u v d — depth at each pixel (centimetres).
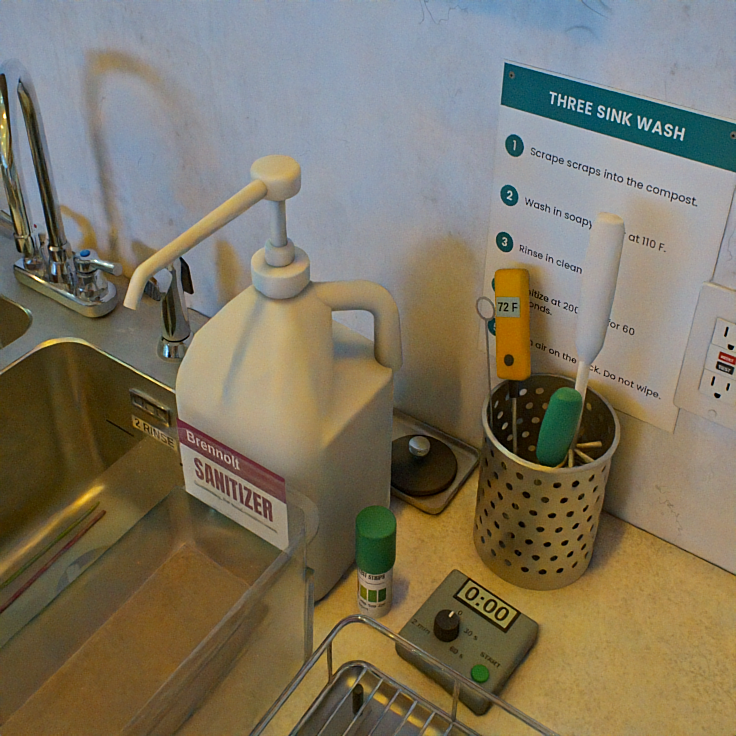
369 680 74.1
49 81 110.7
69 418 115.0
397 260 90.7
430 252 87.7
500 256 82.8
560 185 75.9
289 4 84.1
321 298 73.2
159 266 59.2
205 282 110.7
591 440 83.7
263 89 90.8
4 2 108.8
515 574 81.9
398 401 100.0
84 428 116.4
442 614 75.6
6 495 110.8
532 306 83.3
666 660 76.9
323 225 94.5
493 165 78.9
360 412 74.9
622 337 79.1
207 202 103.7
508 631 76.2
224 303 110.3
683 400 78.0
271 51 88.0
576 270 78.8
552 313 82.3
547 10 69.9
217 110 96.0
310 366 70.5
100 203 116.0
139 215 112.3
